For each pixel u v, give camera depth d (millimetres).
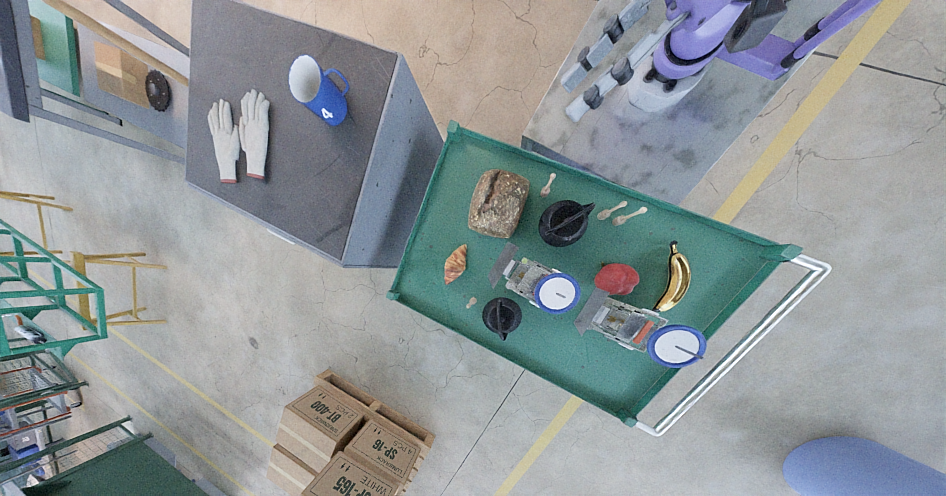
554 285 420
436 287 683
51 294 1588
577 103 231
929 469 906
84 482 2506
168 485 2748
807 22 435
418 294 704
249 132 587
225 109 595
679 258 485
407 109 557
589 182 524
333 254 616
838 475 1003
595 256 552
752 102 477
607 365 598
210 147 654
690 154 520
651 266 526
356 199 563
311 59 446
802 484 1107
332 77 515
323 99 465
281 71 545
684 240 499
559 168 529
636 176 555
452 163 596
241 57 566
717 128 499
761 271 471
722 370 507
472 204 548
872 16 817
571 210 491
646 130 532
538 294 432
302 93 490
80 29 1655
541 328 624
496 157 565
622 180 564
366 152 531
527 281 481
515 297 625
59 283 1932
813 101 896
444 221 634
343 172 557
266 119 573
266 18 528
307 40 513
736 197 1015
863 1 301
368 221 627
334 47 500
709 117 499
